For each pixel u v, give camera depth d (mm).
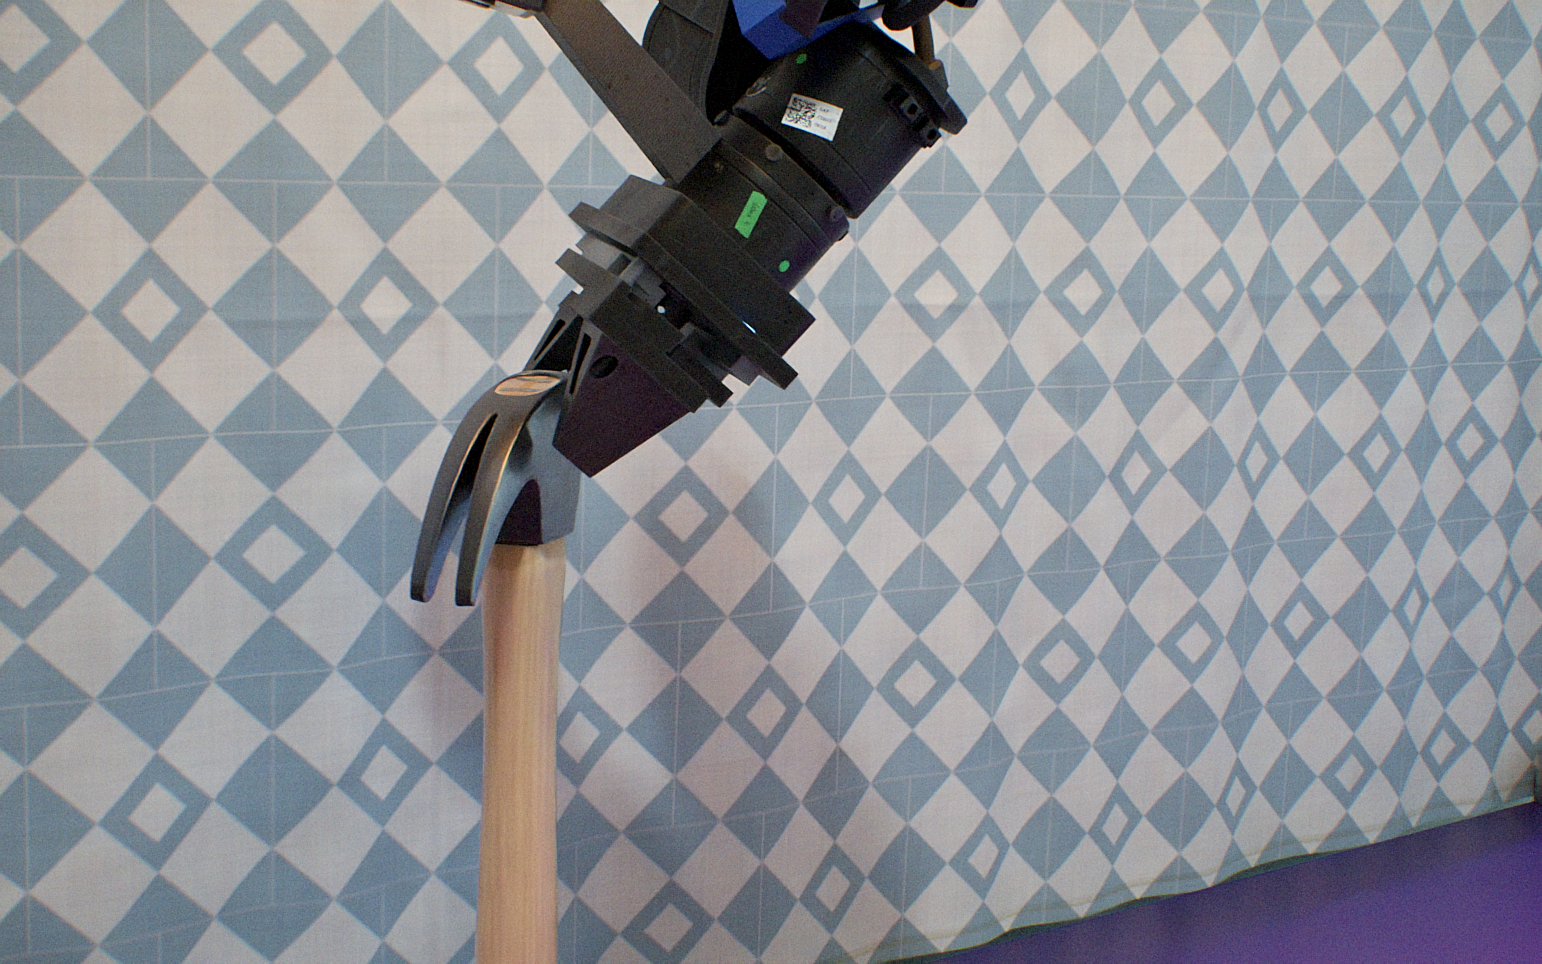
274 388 829
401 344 862
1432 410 1280
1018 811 1121
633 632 954
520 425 676
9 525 775
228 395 821
